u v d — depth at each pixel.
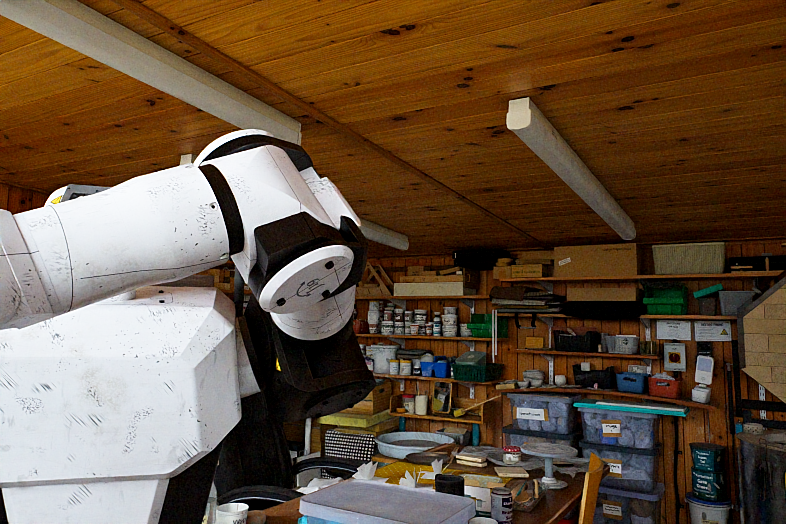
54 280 0.346
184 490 0.621
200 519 0.654
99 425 0.569
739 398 3.412
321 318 0.575
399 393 4.647
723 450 3.374
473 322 4.184
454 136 2.122
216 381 0.609
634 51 1.493
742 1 1.277
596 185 2.519
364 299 4.758
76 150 2.491
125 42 1.488
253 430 2.902
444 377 4.192
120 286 0.374
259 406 2.988
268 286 0.417
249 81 1.760
